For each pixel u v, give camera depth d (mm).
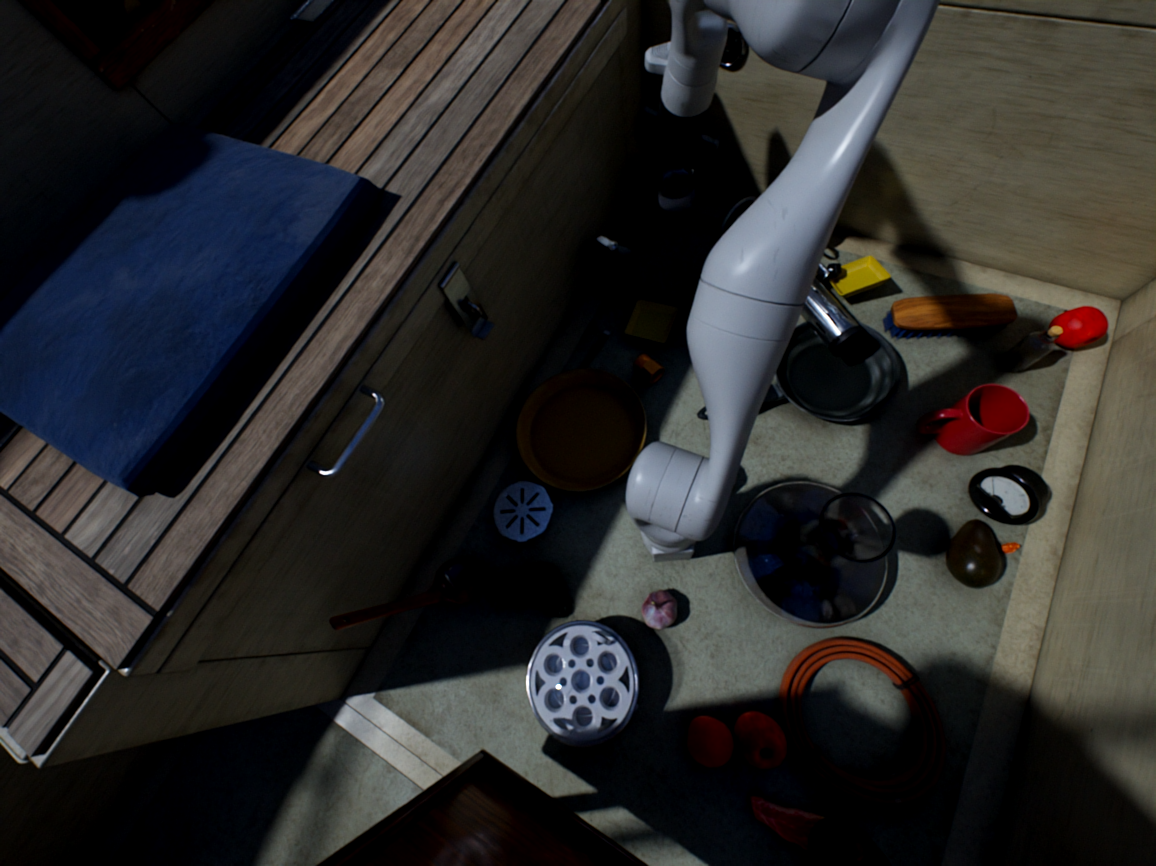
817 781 652
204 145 604
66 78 600
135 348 484
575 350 953
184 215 546
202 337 484
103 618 438
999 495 710
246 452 479
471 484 886
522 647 771
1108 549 630
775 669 706
